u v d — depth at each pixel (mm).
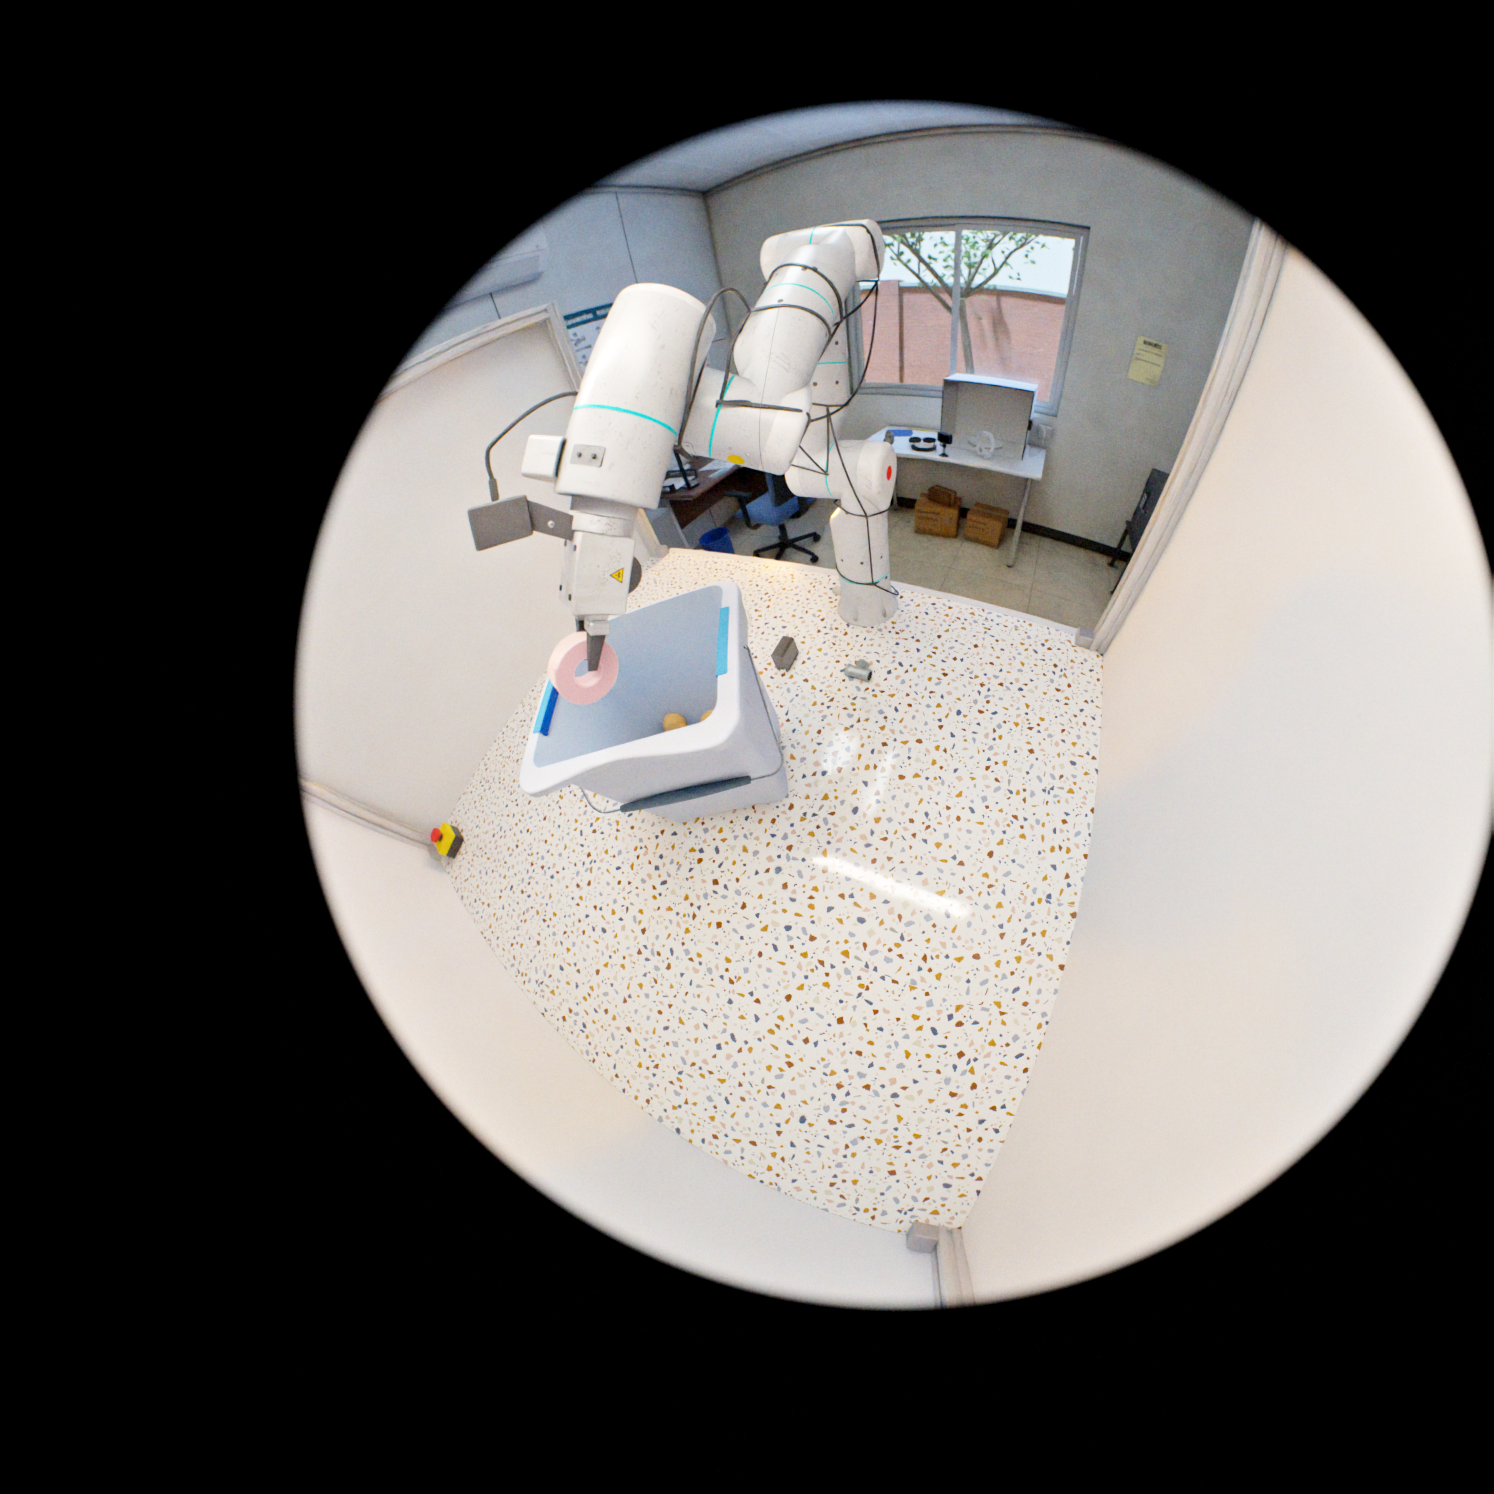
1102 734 691
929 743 700
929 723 724
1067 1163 188
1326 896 125
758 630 879
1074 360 1543
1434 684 77
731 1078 366
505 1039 244
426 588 421
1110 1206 107
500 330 284
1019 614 900
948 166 700
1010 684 774
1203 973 206
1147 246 778
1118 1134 168
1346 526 148
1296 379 166
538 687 804
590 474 184
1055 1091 297
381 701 352
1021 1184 212
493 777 637
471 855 514
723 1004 436
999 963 480
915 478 2710
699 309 165
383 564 296
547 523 188
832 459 556
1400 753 98
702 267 1313
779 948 496
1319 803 158
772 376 274
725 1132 307
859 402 2269
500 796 610
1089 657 816
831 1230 197
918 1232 202
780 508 2147
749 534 2824
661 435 212
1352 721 142
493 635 643
